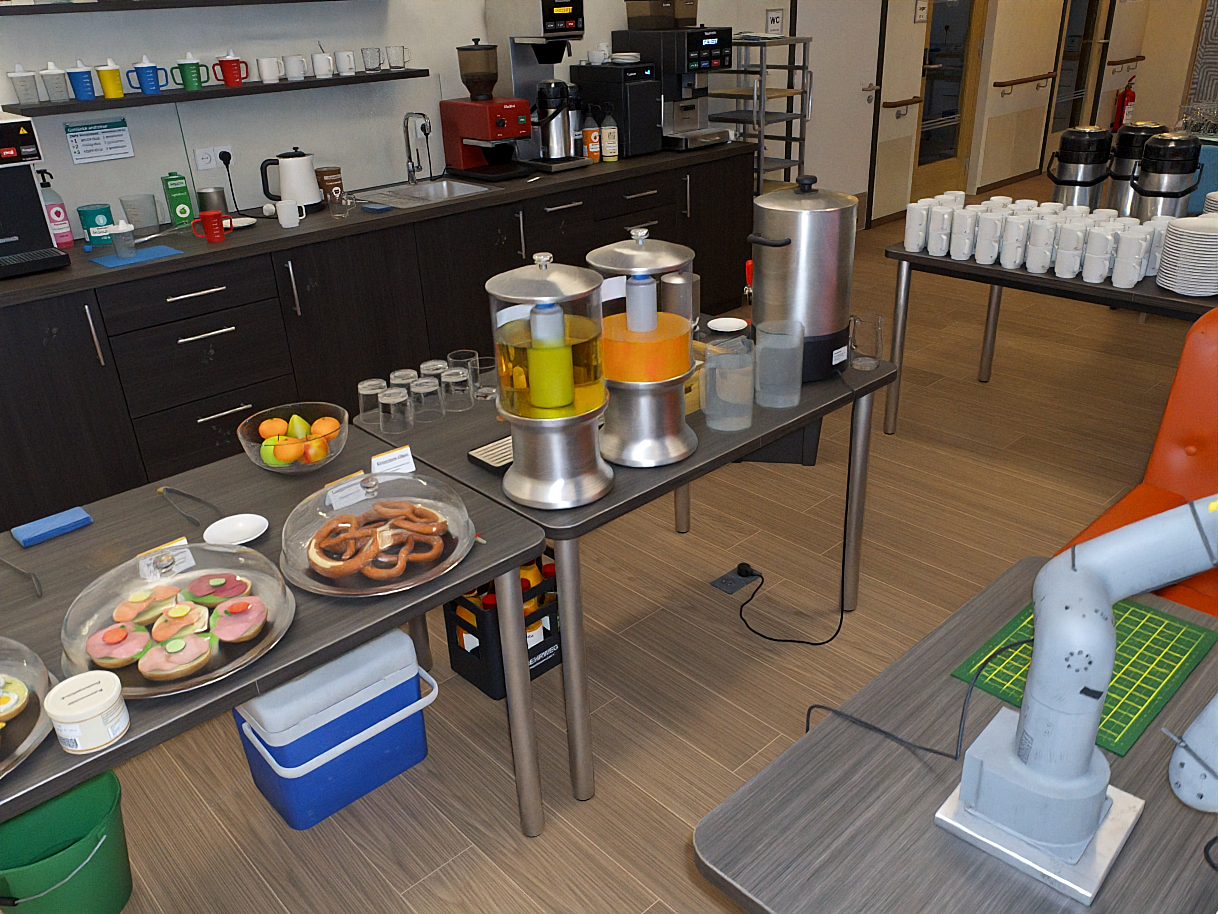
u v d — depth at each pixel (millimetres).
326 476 2059
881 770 1234
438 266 3980
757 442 2158
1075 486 3455
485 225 4078
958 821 1132
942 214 3403
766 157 5630
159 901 2006
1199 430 2058
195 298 3347
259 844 2131
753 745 2347
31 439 3125
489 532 1818
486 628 2418
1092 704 1031
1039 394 4216
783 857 1118
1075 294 3186
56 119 3424
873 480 3557
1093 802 1068
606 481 1931
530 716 1978
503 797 2227
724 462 2096
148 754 2402
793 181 6351
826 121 6399
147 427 3366
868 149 6816
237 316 3467
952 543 3143
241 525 1863
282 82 3719
